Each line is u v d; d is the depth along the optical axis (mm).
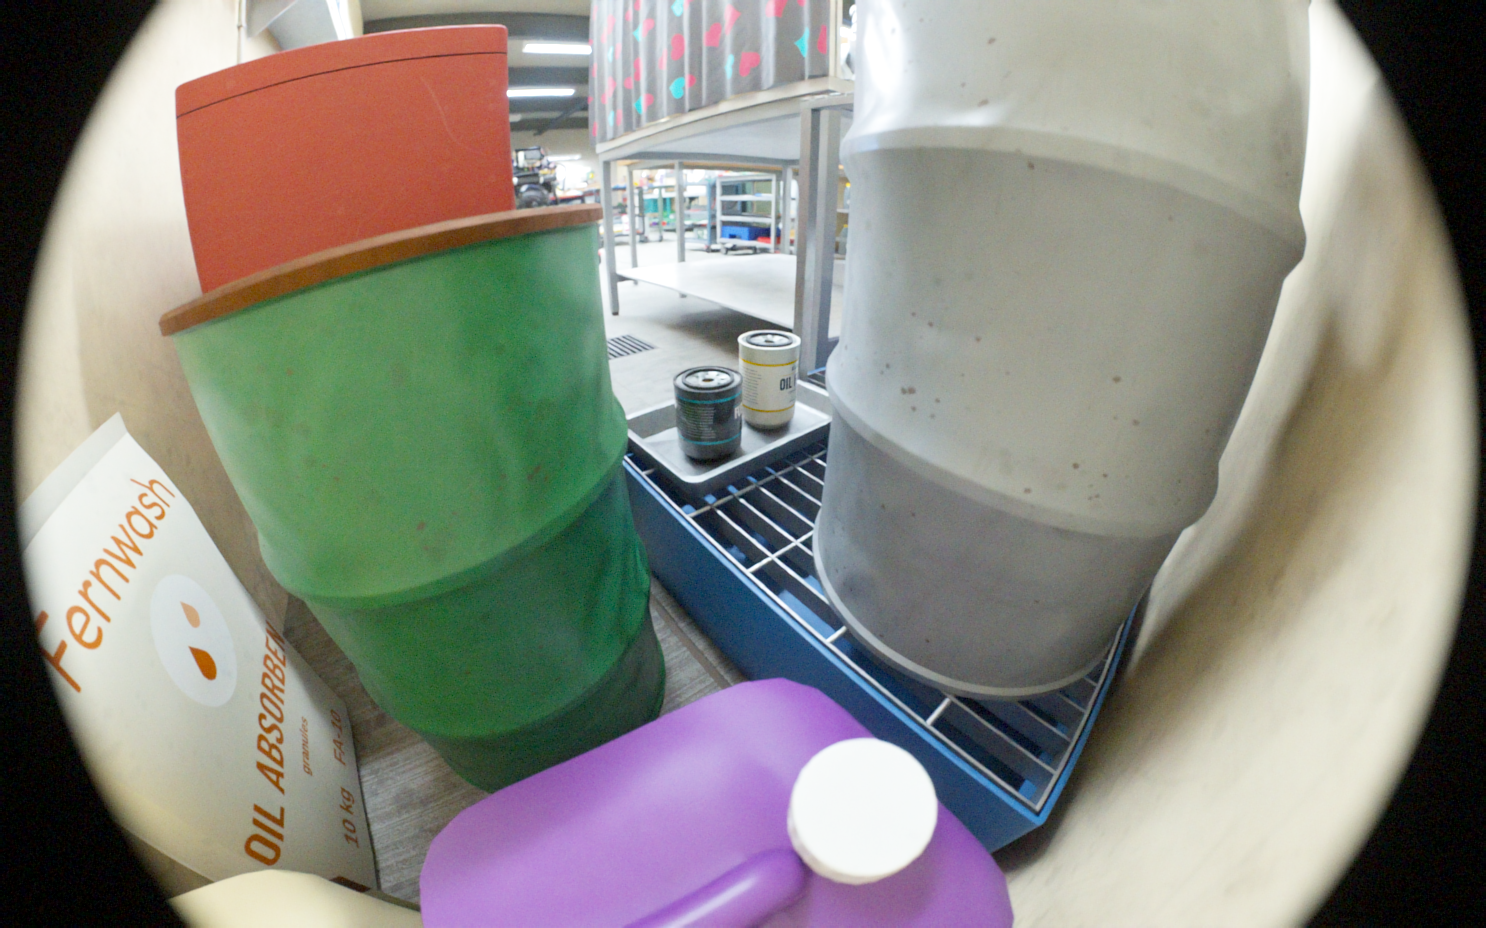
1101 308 174
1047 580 251
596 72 1650
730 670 607
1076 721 297
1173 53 100
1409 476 53
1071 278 177
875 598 355
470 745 333
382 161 431
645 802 194
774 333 707
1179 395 174
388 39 349
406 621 244
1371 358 91
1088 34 118
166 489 226
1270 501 192
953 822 175
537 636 315
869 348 302
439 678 277
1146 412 184
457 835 164
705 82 1120
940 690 333
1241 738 106
